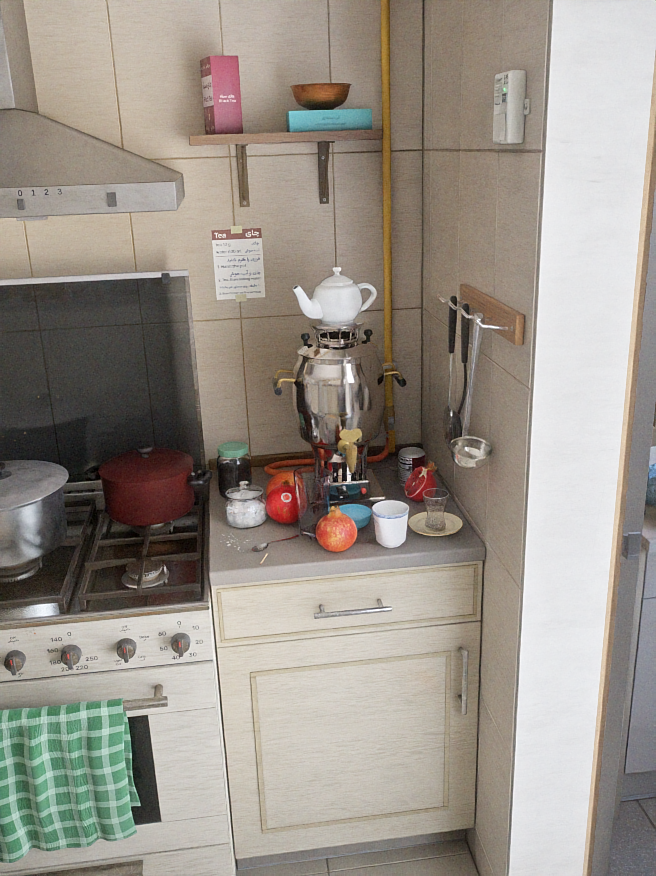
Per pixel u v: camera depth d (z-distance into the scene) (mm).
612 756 1851
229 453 2032
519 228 1463
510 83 1376
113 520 2104
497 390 1650
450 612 1858
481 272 1696
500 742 1809
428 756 1981
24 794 1719
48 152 1621
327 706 1896
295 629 1819
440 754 1984
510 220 1505
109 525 2077
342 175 2083
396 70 2021
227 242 2097
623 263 1420
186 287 2031
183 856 1900
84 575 1766
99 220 2041
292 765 1936
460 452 1707
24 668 1696
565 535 1580
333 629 1829
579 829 1828
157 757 1803
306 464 2281
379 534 1792
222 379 2212
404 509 1813
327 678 1871
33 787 1699
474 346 1610
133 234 2062
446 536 1849
